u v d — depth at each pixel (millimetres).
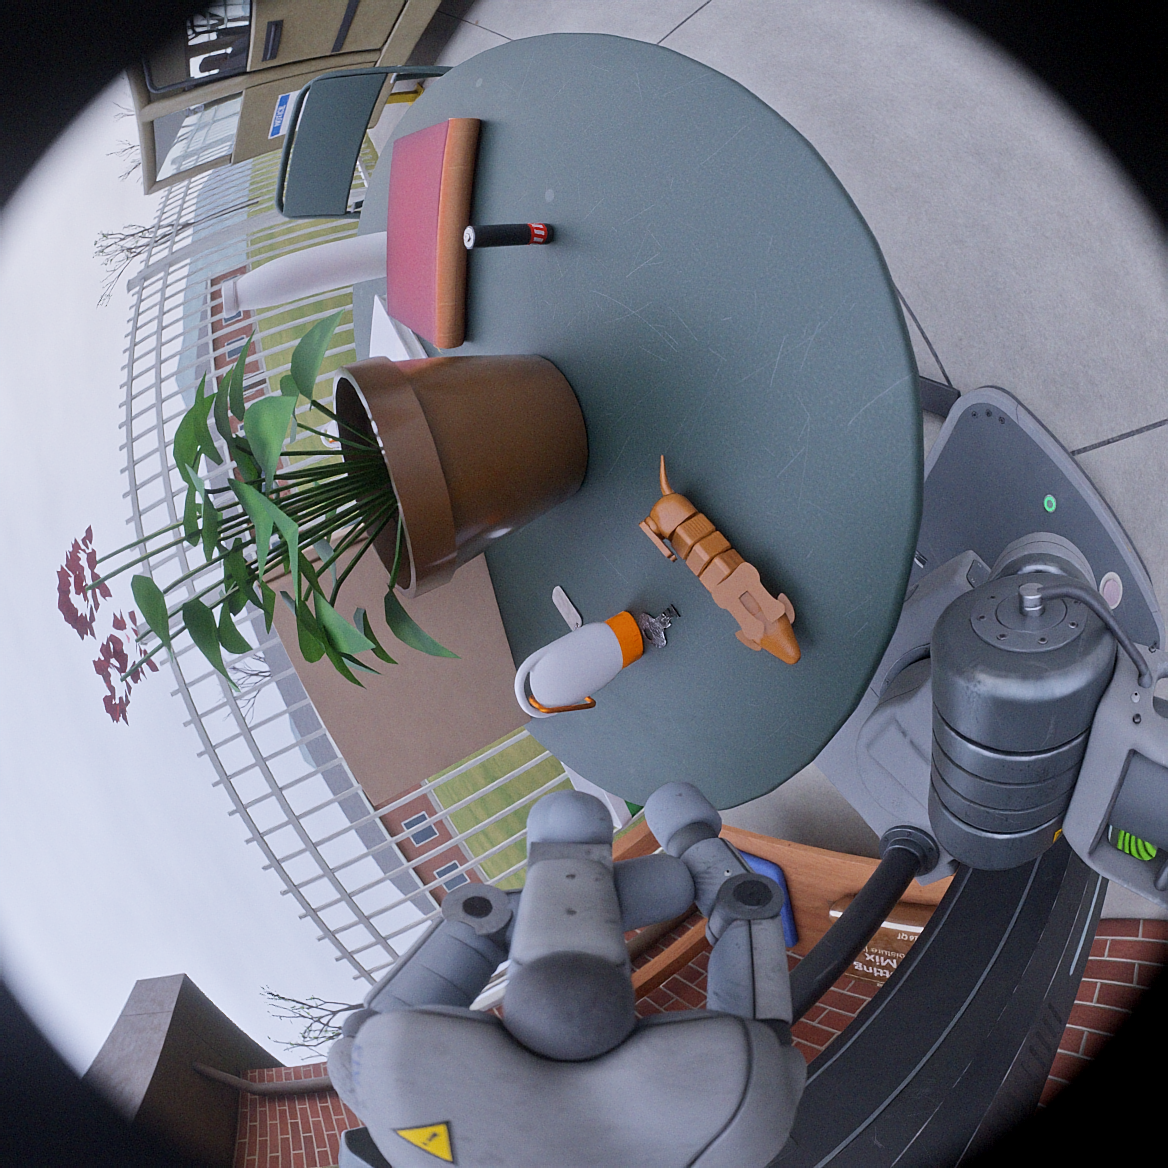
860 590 172
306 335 176
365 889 1324
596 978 58
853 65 225
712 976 98
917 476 135
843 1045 200
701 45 401
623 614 314
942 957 213
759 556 210
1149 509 246
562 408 259
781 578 205
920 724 291
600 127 150
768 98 450
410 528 211
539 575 401
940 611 321
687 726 312
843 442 153
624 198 171
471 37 713
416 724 490
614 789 462
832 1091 136
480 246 202
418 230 283
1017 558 185
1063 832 95
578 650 290
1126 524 315
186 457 187
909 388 122
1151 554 261
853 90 289
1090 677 87
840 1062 175
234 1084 487
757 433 184
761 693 243
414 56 967
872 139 370
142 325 1111
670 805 168
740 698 258
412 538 214
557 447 260
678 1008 1116
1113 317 170
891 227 490
